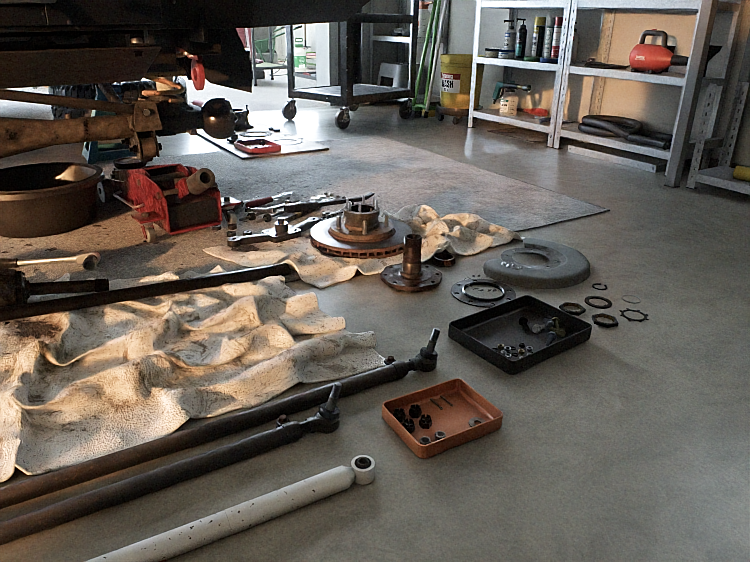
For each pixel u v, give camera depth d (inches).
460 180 97.49
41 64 42.36
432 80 156.94
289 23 50.61
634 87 118.64
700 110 107.77
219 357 44.64
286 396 41.28
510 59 133.31
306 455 35.70
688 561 28.62
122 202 83.28
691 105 91.03
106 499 30.76
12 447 34.57
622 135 111.20
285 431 36.06
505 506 32.08
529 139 132.86
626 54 118.58
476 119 153.91
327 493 31.97
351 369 44.21
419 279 58.48
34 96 64.54
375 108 176.91
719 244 71.70
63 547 28.82
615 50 120.56
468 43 158.46
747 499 32.47
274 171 101.20
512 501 32.43
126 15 38.89
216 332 49.15
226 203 72.96
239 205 80.63
